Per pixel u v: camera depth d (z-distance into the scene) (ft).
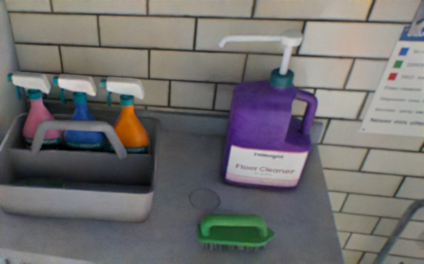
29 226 3.269
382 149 3.772
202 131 3.954
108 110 4.023
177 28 3.424
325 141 3.840
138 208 3.071
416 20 2.997
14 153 3.457
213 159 3.707
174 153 3.798
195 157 3.741
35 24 3.668
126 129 3.291
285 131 3.005
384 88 3.387
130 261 2.974
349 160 3.923
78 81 3.121
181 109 3.937
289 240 3.024
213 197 3.375
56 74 3.969
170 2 3.296
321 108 3.630
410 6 2.963
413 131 3.583
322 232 3.058
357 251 4.700
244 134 3.102
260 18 3.234
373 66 3.297
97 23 3.541
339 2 3.042
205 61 3.565
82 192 3.021
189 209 3.297
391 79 3.326
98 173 3.475
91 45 3.690
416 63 3.205
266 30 3.285
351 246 4.668
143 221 3.200
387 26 3.082
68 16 3.554
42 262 3.126
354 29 3.143
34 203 3.203
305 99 2.994
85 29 3.601
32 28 3.700
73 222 3.271
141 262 2.962
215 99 3.789
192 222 3.200
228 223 2.847
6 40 3.677
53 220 3.299
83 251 3.063
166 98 3.891
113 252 3.040
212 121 3.856
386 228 4.384
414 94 3.368
